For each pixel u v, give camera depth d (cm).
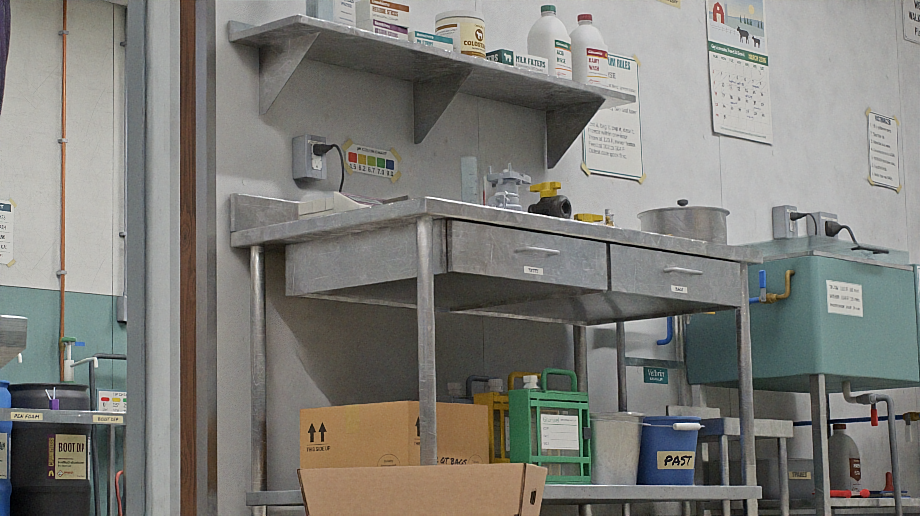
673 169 639.8
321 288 482.5
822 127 710.0
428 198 448.9
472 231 460.6
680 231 570.0
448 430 468.4
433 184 554.1
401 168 545.2
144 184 509.4
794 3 705.5
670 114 642.0
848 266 602.1
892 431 602.4
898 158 746.7
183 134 500.7
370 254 471.5
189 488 486.5
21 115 863.7
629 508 578.0
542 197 503.7
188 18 503.6
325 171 515.1
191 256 494.1
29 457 806.9
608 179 613.8
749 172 672.1
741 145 670.3
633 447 515.5
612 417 511.8
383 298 508.5
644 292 506.9
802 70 704.4
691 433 537.3
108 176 895.2
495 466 393.0
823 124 710.7
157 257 506.7
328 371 516.1
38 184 866.3
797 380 607.7
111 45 904.9
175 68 507.4
